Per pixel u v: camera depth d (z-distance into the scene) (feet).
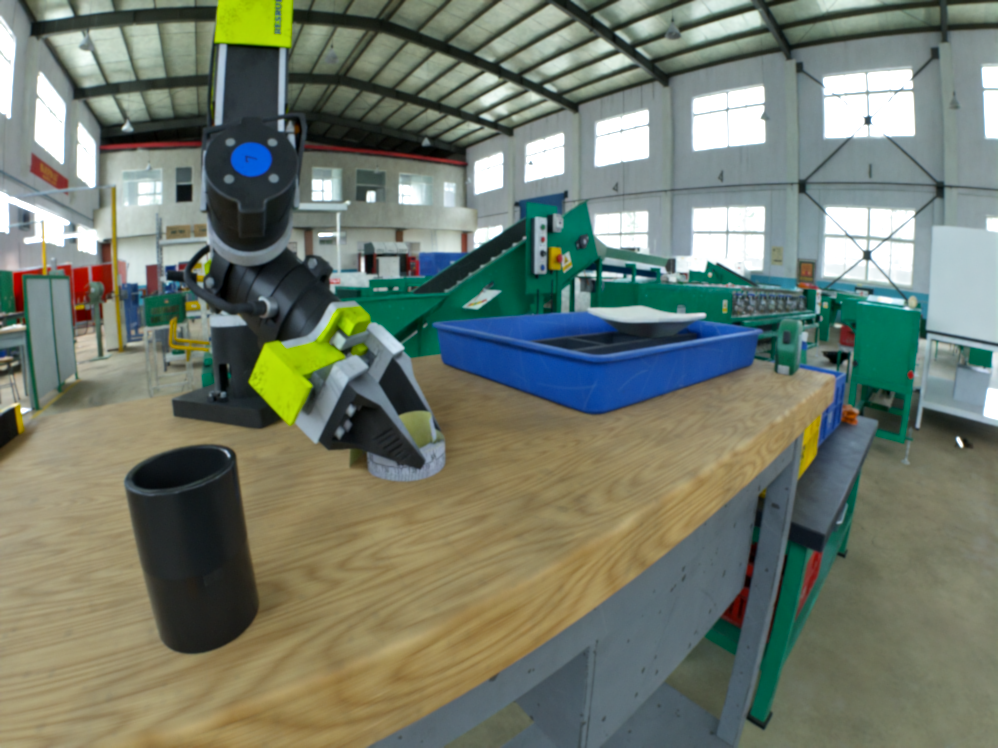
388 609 0.571
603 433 1.249
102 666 0.379
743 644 2.363
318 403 0.796
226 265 0.876
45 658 0.353
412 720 0.540
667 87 58.900
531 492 0.913
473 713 0.813
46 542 0.561
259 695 0.412
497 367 1.759
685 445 1.153
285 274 0.922
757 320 14.640
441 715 0.760
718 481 1.057
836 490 3.167
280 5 1.036
